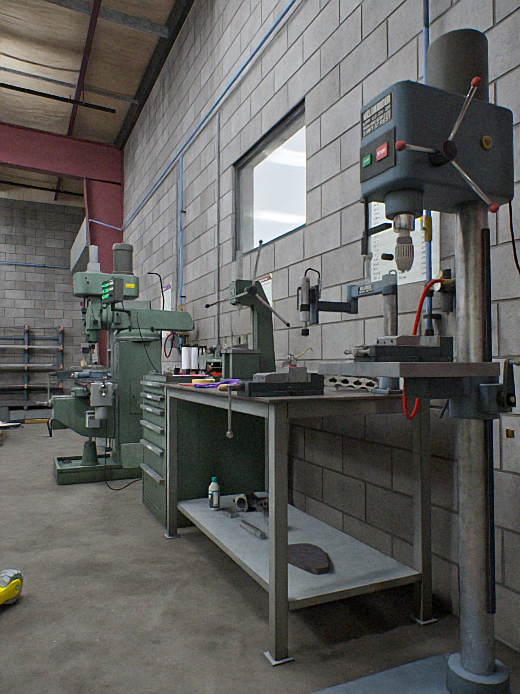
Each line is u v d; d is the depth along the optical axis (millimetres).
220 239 4535
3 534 3043
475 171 1405
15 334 11568
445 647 1826
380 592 2265
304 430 3164
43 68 7021
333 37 2910
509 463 1836
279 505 1755
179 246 5715
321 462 2979
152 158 6954
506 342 1852
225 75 4467
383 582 1926
